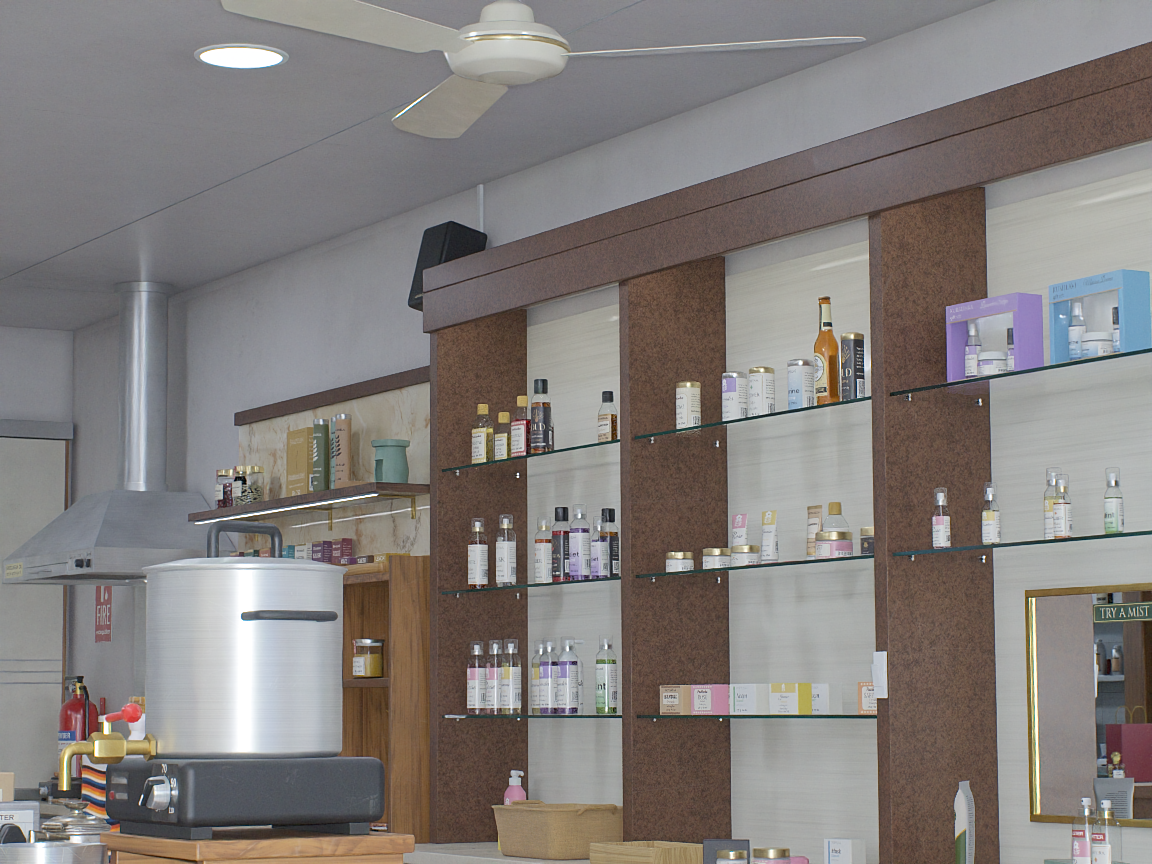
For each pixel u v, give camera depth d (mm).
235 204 7149
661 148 6150
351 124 6179
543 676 6087
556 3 5128
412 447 7138
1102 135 4414
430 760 6414
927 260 5012
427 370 7050
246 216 7323
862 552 5030
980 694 4981
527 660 6540
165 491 8423
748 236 5306
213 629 2601
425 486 7001
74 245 7765
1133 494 4706
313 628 2635
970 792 4806
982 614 5001
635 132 6253
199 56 5503
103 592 9120
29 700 9249
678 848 5306
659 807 5650
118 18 5222
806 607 5543
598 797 6223
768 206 5250
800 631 5557
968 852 4747
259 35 5359
